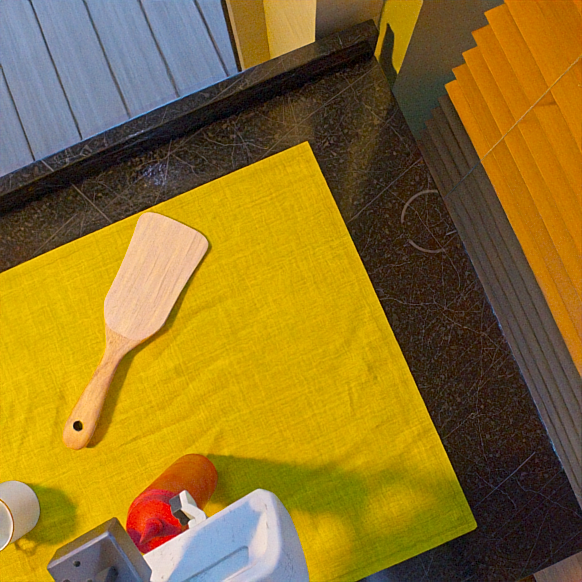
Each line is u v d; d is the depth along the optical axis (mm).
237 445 611
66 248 631
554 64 513
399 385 614
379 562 598
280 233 630
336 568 598
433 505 603
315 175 635
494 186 723
